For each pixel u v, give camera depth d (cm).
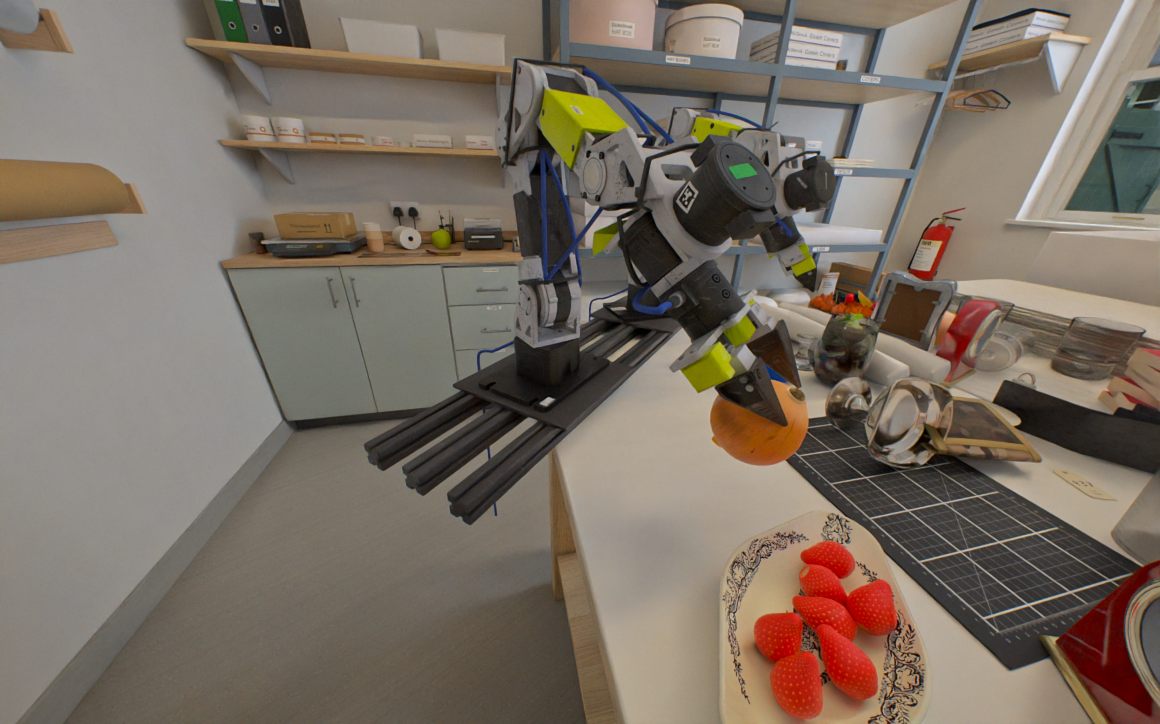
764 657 26.1
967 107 216.5
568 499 40.3
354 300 165.5
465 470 170.2
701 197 25.1
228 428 150.5
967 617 29.4
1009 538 36.2
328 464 172.0
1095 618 25.0
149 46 128.6
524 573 125.7
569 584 100.1
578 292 50.0
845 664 23.5
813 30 174.3
